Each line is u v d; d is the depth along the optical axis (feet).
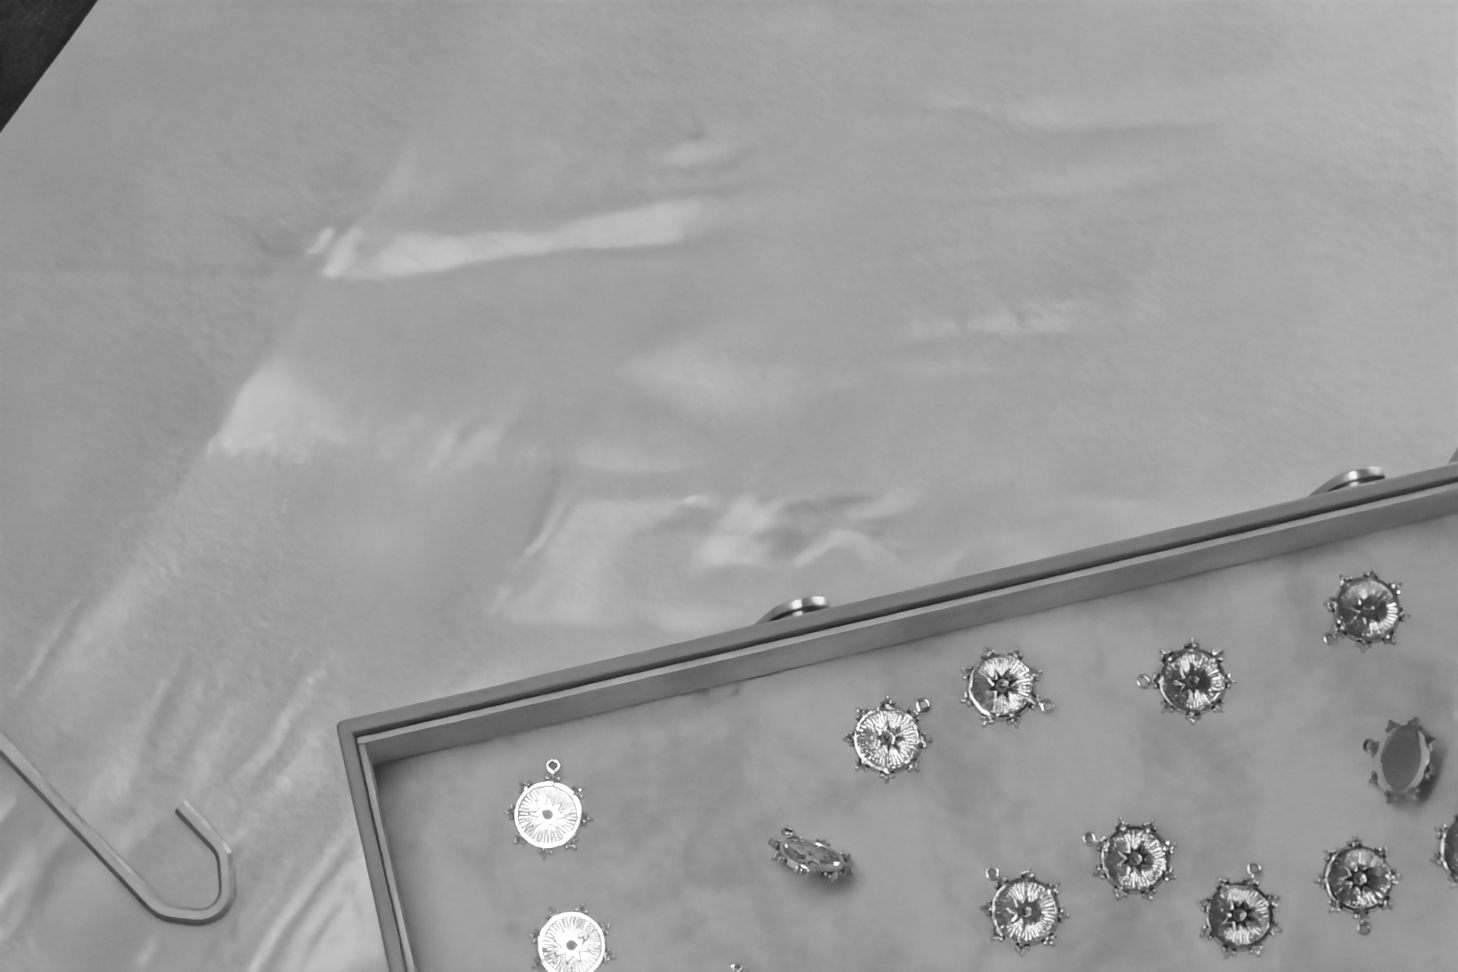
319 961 3.578
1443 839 3.286
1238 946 3.260
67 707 3.643
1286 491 3.703
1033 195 3.787
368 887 3.597
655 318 3.748
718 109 3.810
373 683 3.651
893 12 3.836
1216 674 3.324
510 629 3.663
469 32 3.824
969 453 3.712
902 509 3.698
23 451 3.713
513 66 3.820
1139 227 3.776
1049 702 3.318
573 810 3.290
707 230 3.773
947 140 3.802
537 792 3.293
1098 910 3.273
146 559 3.679
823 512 3.698
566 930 3.262
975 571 3.680
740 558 3.685
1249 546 3.299
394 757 3.288
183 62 3.822
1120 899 3.275
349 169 3.786
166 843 3.609
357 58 3.824
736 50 3.828
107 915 3.590
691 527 3.693
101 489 3.700
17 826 3.612
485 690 3.213
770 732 3.313
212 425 3.713
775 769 3.304
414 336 3.745
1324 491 3.303
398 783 3.299
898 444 3.716
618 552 3.686
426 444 3.716
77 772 3.626
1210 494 3.700
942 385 3.733
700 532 3.692
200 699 3.647
